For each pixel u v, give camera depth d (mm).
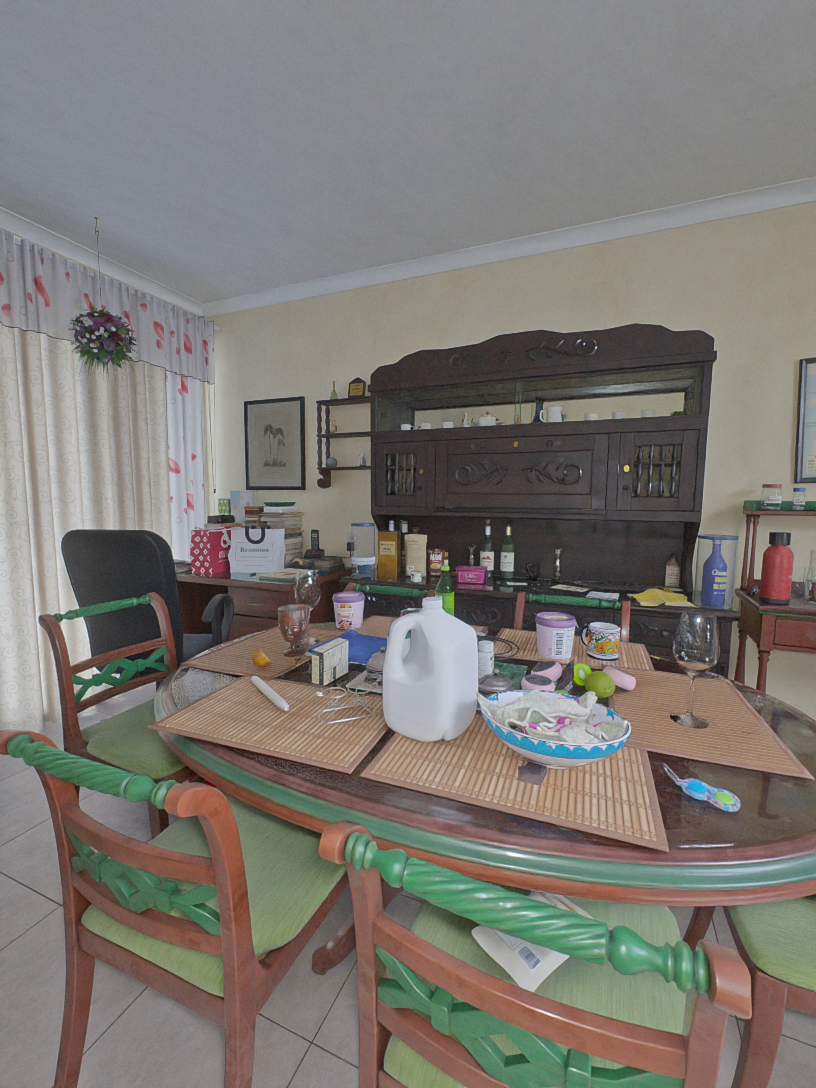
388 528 2815
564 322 2447
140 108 1638
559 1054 520
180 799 603
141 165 1921
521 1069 533
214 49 1419
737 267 2141
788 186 2011
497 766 808
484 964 763
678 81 1517
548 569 2573
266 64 1467
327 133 1745
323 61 1456
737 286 2148
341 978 1204
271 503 2987
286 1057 1034
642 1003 710
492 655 1177
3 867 1555
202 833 1056
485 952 783
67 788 844
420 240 2468
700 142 1776
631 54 1426
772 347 2119
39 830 1728
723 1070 1016
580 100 1592
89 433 2637
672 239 2229
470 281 2616
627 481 2123
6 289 2149
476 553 2724
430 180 2000
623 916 855
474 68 1476
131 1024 1097
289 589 2416
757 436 2171
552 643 1339
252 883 921
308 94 1576
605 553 2452
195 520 3354
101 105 1626
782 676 2220
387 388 2523
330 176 1979
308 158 1875
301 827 1076
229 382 3342
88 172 1965
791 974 772
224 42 1397
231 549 2809
